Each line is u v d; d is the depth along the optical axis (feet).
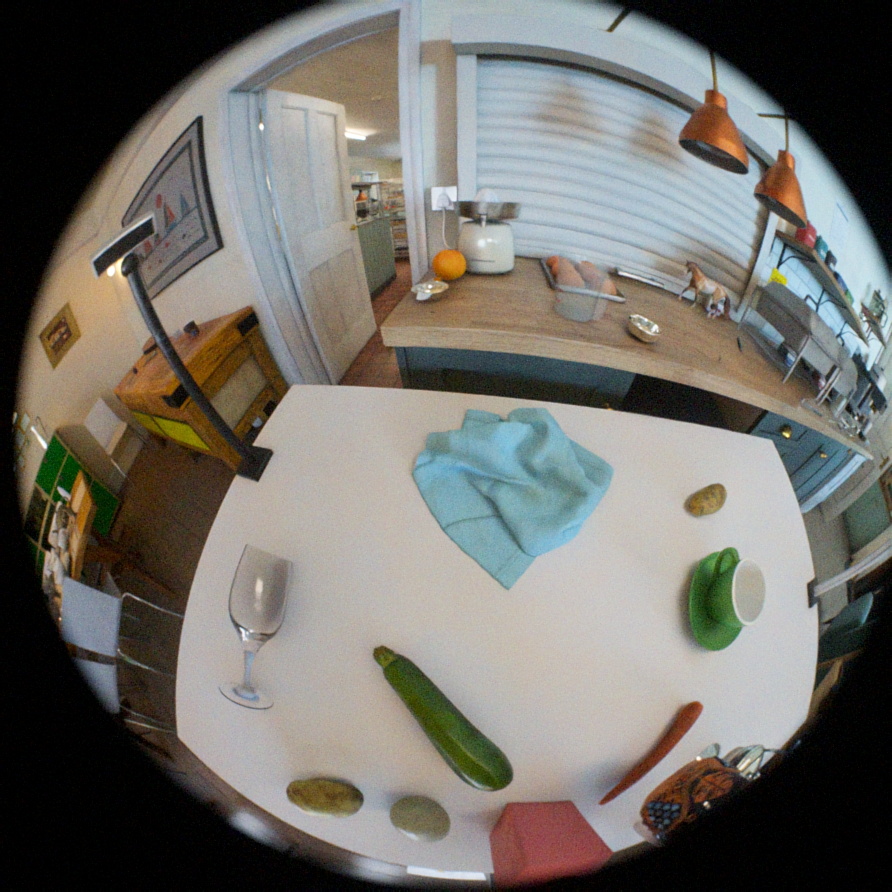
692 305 1.882
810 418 0.982
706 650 0.528
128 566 1.483
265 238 2.543
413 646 0.698
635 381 2.109
